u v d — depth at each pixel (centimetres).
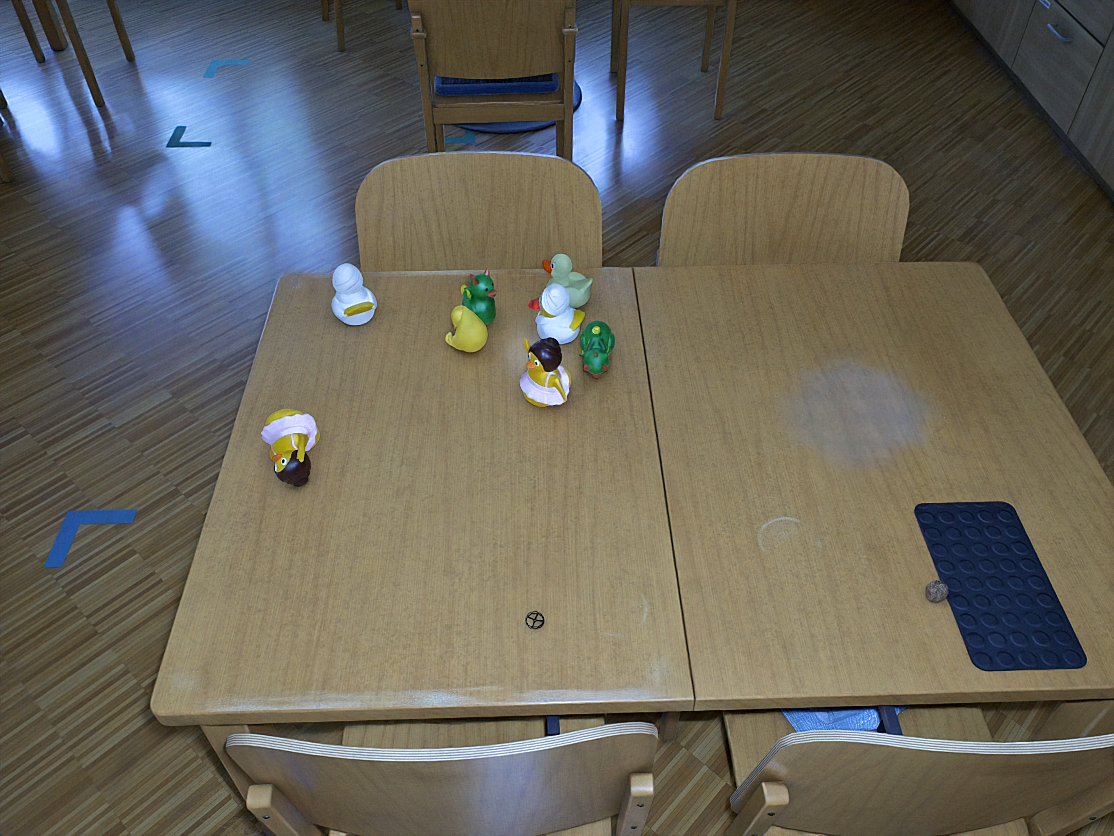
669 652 104.5
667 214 156.0
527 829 106.8
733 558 113.7
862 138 335.9
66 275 277.3
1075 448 126.7
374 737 126.7
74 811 165.0
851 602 109.2
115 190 310.9
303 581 111.3
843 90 362.6
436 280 153.6
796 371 137.8
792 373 137.5
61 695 180.9
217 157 326.2
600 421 130.4
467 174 156.2
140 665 185.5
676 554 114.2
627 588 110.6
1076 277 276.8
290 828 102.4
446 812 96.7
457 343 138.4
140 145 332.2
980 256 284.3
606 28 404.2
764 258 165.2
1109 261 282.5
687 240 160.3
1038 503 119.9
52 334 258.0
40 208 303.1
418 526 117.2
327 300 149.8
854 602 109.2
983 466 124.4
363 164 322.9
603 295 150.7
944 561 113.0
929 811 99.0
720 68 331.4
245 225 296.2
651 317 146.7
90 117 346.9
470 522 117.6
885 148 330.8
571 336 140.1
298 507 119.4
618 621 107.4
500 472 123.6
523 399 133.5
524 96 260.2
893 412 131.7
